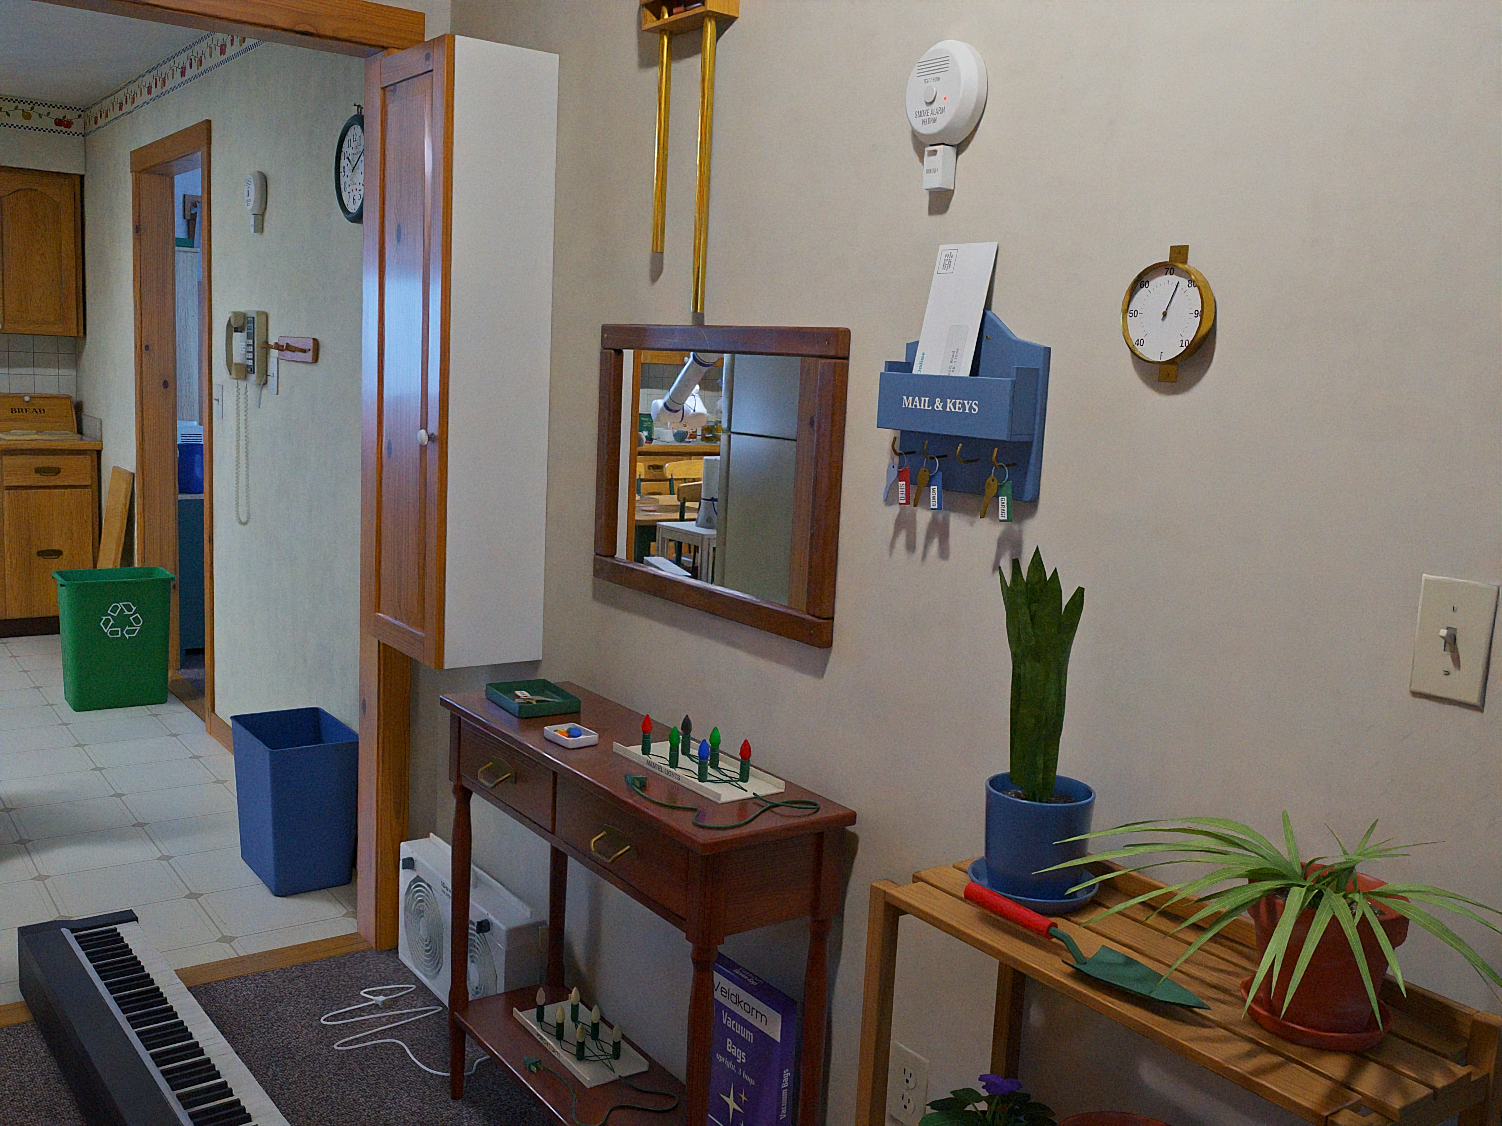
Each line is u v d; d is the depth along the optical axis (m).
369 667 3.204
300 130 3.891
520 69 2.600
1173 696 1.547
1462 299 1.266
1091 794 1.544
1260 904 1.255
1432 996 1.283
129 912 3.059
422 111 2.608
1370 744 1.358
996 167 1.731
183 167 5.248
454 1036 2.602
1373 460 1.342
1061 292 1.654
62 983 2.698
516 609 2.761
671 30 2.270
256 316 4.199
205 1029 2.582
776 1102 2.074
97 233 6.226
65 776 4.404
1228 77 1.455
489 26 2.882
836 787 2.047
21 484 6.171
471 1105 2.611
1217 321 1.479
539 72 2.623
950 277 1.787
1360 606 1.360
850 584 2.000
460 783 2.522
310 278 3.877
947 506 1.829
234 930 3.327
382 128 2.787
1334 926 1.205
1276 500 1.431
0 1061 2.683
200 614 6.015
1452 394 1.277
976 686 1.799
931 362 1.790
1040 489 1.695
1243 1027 1.267
